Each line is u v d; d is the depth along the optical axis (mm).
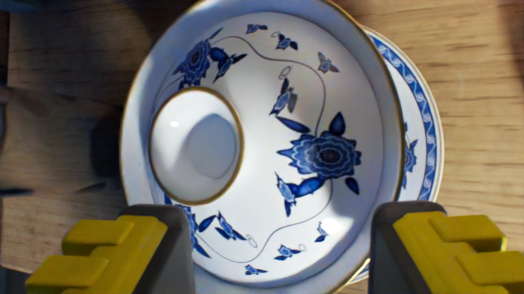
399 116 106
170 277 85
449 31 156
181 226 93
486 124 150
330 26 118
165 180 113
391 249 83
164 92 134
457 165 153
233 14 133
